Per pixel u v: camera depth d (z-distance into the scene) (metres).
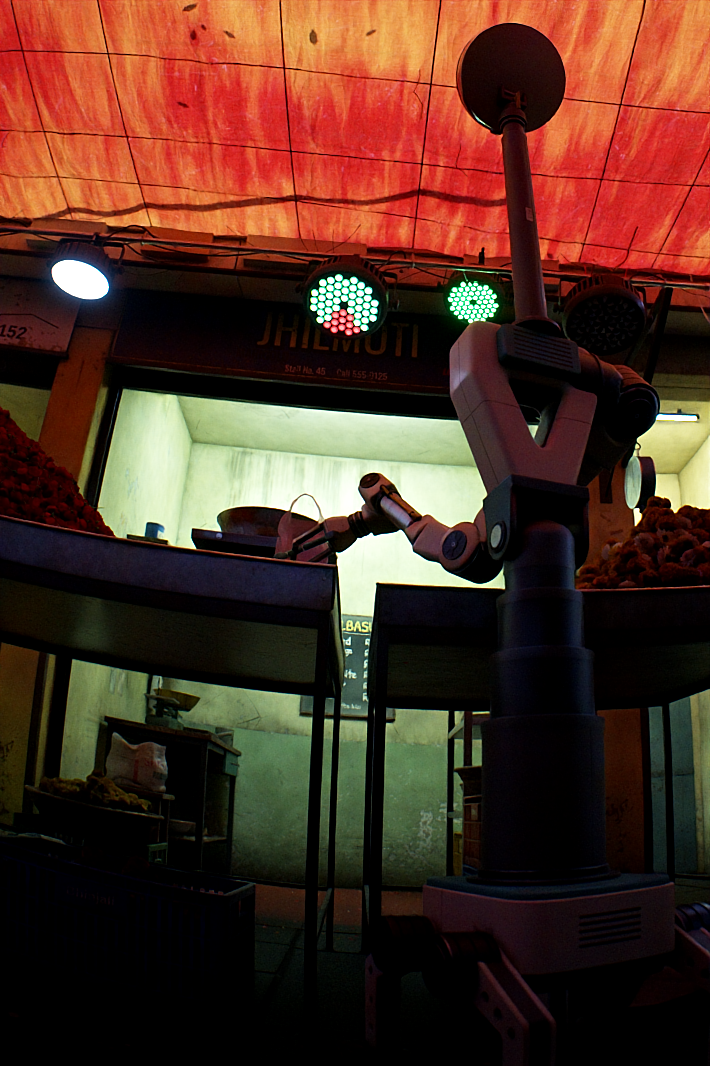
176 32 2.508
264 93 2.750
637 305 2.704
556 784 0.852
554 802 0.836
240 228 3.383
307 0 2.417
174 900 1.083
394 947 0.737
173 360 3.394
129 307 3.524
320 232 3.408
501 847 0.818
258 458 5.197
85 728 2.880
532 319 1.316
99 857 1.229
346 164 3.045
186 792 3.784
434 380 3.505
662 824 3.949
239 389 3.570
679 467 5.406
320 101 2.775
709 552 1.604
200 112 2.784
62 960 0.957
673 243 3.422
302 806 3.851
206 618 1.516
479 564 1.407
